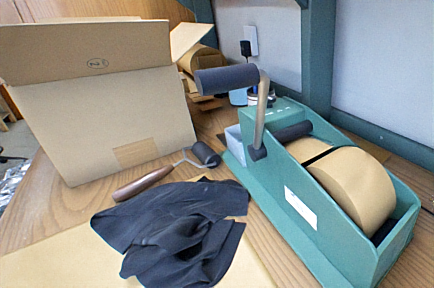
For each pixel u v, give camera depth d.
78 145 0.361
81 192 0.363
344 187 0.223
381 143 0.523
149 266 0.231
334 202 0.220
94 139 0.374
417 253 0.282
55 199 0.346
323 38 0.510
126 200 0.352
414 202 0.252
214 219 0.310
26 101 0.301
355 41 0.515
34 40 0.252
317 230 0.263
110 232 0.291
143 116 0.418
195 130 0.580
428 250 0.286
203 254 0.261
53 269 0.246
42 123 0.320
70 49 0.287
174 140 0.475
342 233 0.220
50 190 0.364
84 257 0.263
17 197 0.344
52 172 0.407
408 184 0.404
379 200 0.237
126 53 0.343
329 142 0.341
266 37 0.820
